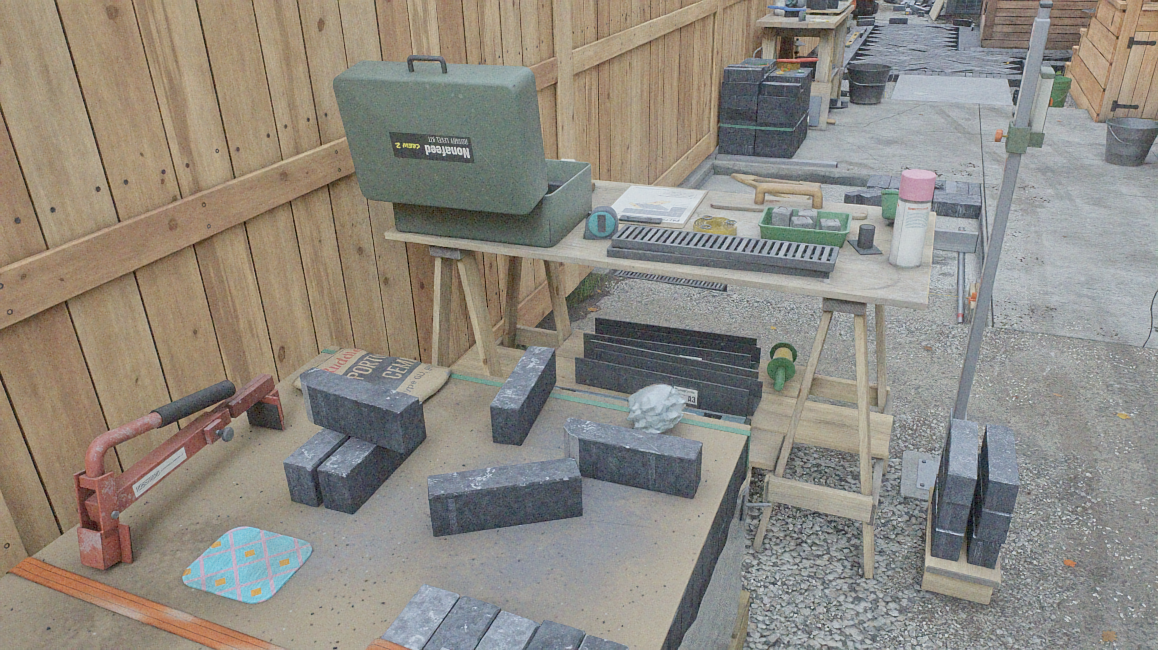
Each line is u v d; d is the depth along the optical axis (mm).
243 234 1768
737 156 5440
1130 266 3729
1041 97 1925
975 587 1952
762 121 5364
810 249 1818
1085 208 4439
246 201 1740
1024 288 3547
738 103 5374
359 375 1739
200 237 1642
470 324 2772
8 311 1310
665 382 2266
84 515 1248
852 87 6832
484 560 1262
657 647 1105
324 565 1261
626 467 1398
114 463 1556
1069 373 2903
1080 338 3139
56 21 1328
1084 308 3360
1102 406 2711
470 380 1749
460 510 1296
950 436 1983
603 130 3637
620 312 3434
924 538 2177
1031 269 3727
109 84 1430
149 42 1490
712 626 1503
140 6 1462
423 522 1345
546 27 2967
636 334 2555
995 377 2892
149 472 1314
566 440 1440
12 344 1341
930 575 1985
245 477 1465
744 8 5807
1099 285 3555
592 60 3360
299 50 1842
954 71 8119
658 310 3441
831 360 3028
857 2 11769
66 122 1369
